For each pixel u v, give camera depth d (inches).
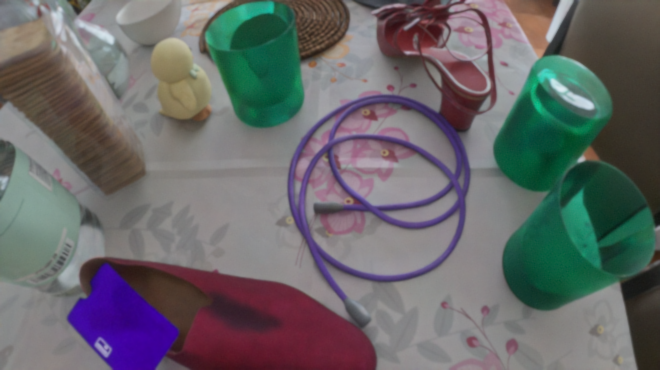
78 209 10.11
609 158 24.04
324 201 12.45
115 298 8.59
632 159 21.25
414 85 15.30
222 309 9.21
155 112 14.95
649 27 15.88
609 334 9.47
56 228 8.49
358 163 13.22
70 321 7.94
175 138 14.08
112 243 11.64
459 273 11.05
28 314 9.95
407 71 15.78
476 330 10.10
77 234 9.62
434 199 12.20
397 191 12.60
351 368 8.72
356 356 8.91
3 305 10.08
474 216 12.07
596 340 9.46
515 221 11.92
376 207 12.04
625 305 14.55
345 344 9.07
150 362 7.94
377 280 10.85
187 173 13.15
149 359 7.98
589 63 22.16
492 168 13.06
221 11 18.63
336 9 18.19
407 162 13.22
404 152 13.45
